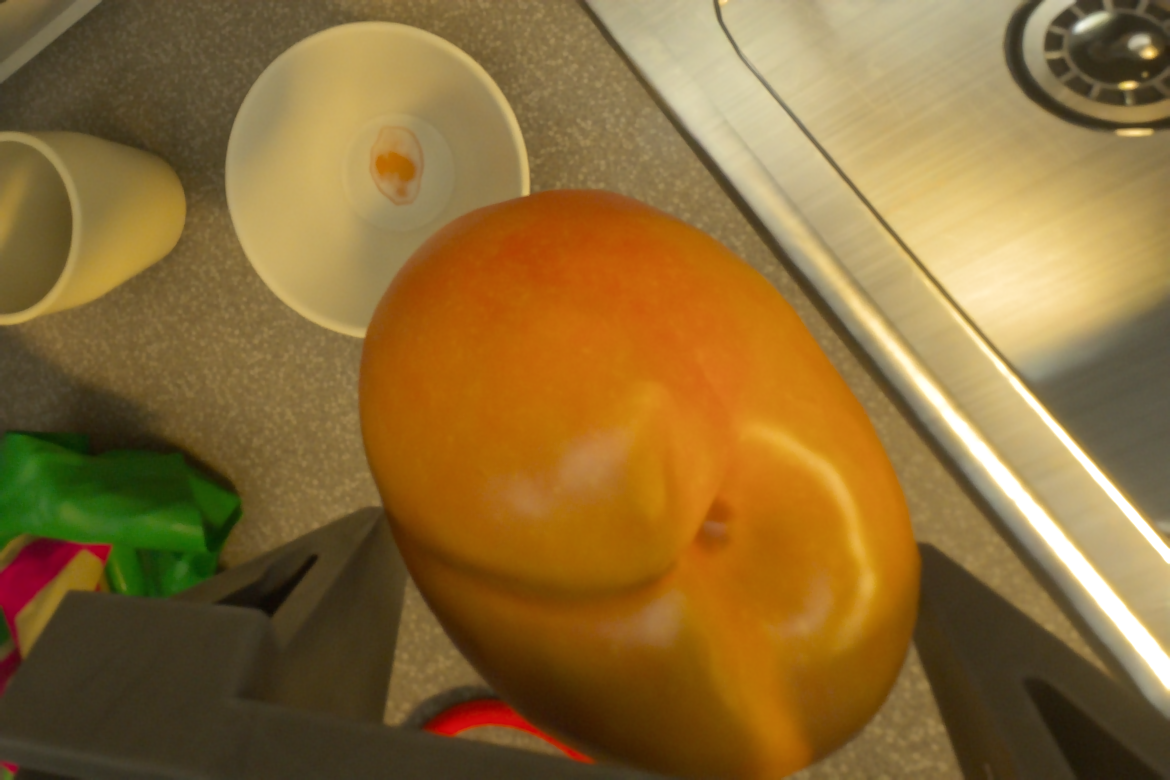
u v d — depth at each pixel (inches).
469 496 3.44
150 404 13.50
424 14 12.77
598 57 11.73
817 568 3.41
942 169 15.34
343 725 2.79
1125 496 9.08
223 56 13.96
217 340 13.23
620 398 3.32
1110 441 14.01
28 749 3.06
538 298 3.75
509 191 9.89
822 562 3.41
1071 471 9.20
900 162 15.59
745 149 10.77
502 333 3.68
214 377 13.16
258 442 12.73
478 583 3.54
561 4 12.03
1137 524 8.96
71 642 3.43
